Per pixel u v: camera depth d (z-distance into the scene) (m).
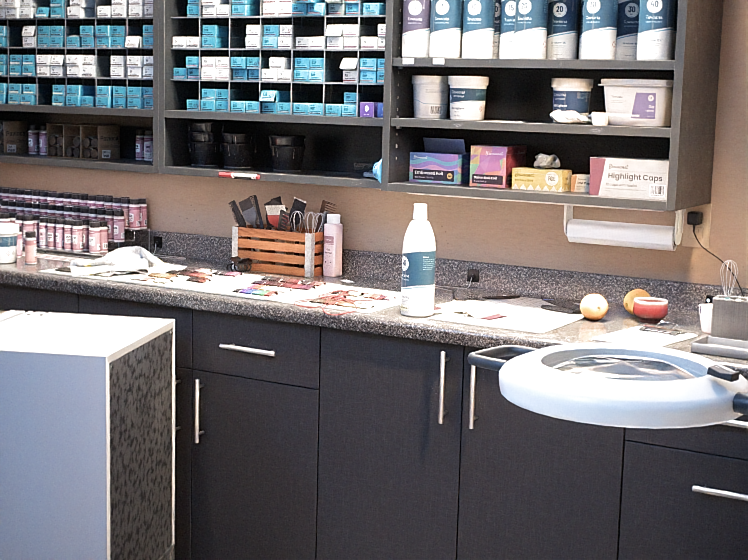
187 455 3.396
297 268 3.677
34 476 2.861
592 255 3.387
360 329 3.041
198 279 3.481
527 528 2.909
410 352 3.013
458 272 3.566
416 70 3.404
